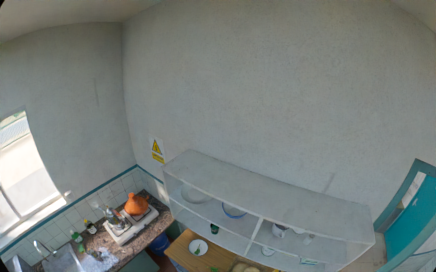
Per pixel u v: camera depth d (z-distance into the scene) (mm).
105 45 883
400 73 269
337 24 359
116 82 1097
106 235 981
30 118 470
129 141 1378
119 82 1124
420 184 848
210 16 592
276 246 568
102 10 570
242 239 819
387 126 368
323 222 457
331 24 372
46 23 320
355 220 423
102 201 1151
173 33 723
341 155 518
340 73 427
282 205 563
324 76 465
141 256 1017
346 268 1137
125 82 1122
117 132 1234
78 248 700
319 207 531
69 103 763
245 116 694
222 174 742
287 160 659
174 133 985
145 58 899
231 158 818
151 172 1381
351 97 432
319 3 357
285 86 559
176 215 962
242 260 996
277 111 611
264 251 697
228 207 784
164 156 1145
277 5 442
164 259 1544
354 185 511
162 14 710
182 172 736
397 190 368
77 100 821
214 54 658
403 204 1159
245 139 735
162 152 1136
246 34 554
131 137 1364
